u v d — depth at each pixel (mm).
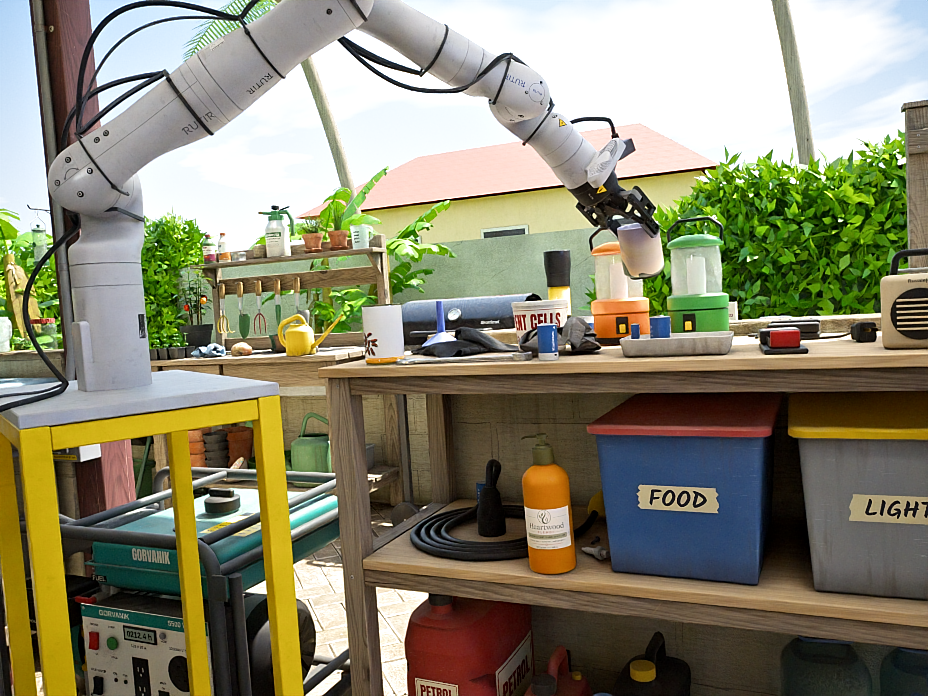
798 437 1116
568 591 1261
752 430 1133
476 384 1297
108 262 1030
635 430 1207
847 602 1100
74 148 1006
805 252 8321
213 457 3769
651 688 1412
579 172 1217
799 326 1342
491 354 1472
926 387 1025
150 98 998
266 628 1649
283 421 4186
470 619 1441
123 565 1586
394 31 1076
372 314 1381
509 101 1128
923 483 1063
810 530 1133
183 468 1329
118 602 1587
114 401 889
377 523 3599
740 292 8509
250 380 1045
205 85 986
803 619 1114
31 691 1196
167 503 3851
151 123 996
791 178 8646
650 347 1198
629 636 1683
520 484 1758
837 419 1173
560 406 1703
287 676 1001
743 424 1181
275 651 1004
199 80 985
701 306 1419
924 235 2815
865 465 1089
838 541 1119
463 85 1115
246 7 980
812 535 1132
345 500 1423
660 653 1542
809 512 1129
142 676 1519
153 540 1473
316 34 990
